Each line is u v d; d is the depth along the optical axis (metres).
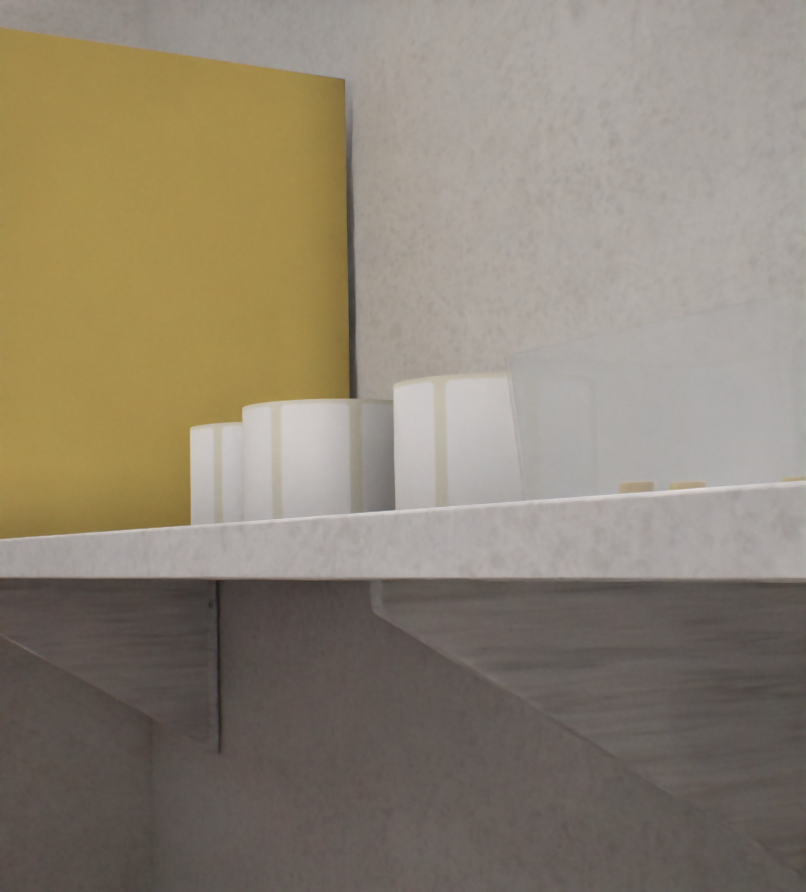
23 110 0.970
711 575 0.360
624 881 0.808
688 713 0.622
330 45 1.120
